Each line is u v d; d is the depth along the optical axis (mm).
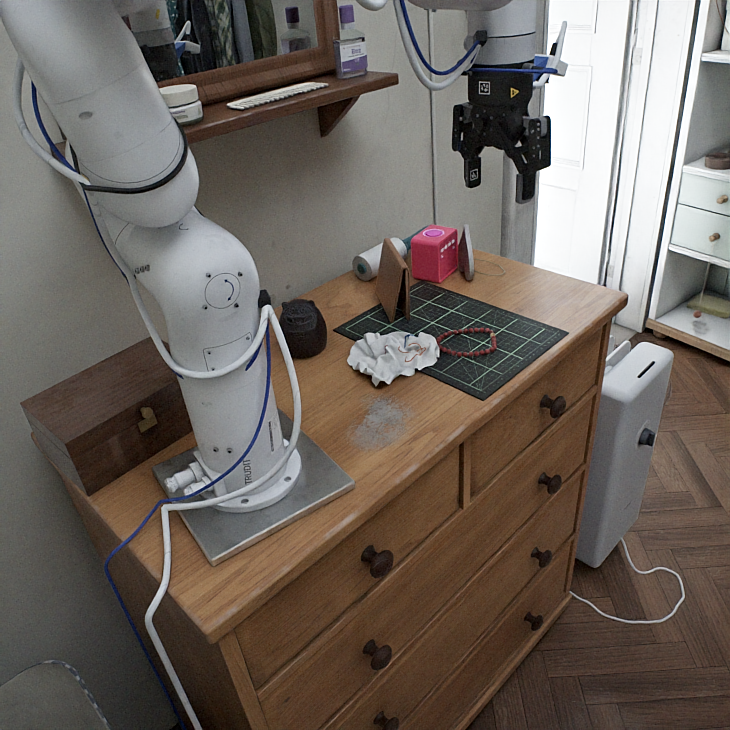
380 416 845
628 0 2041
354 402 877
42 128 518
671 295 2497
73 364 922
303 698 799
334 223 1195
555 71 661
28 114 766
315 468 754
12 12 439
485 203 1521
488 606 1153
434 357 931
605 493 1428
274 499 708
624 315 2602
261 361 653
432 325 1026
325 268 1219
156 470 775
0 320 827
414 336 955
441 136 1325
